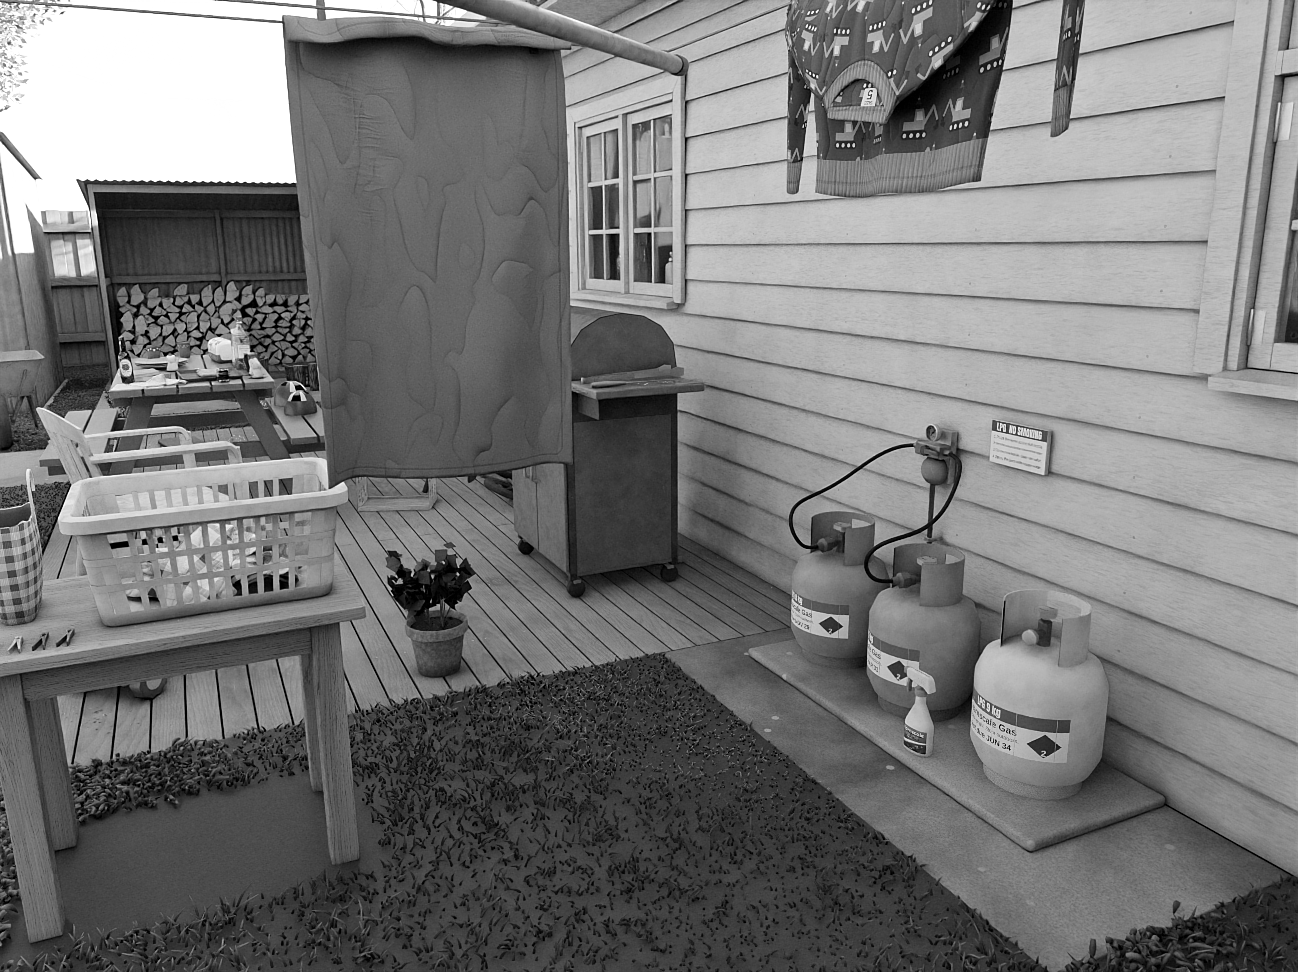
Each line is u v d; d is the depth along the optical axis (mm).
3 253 8144
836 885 2144
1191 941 1947
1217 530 2249
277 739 2781
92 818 2426
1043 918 2033
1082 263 2503
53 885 1985
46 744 2240
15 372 7029
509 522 4973
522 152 1403
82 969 1918
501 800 2485
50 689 1915
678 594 3928
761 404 3977
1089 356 2505
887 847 2276
